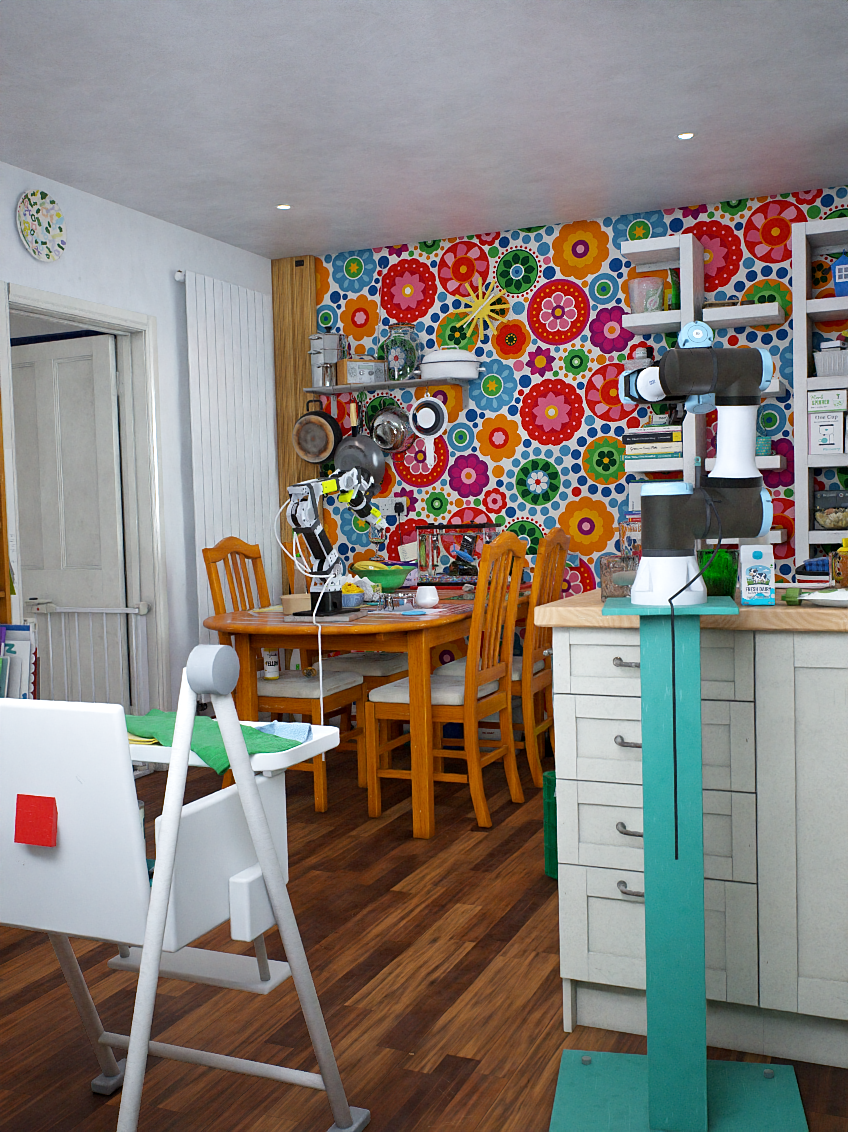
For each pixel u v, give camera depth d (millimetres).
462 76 3385
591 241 5129
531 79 3425
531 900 3163
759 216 4831
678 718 1917
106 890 1642
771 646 2136
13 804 1680
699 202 4891
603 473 5170
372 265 5576
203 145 3950
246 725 2056
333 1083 1935
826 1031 2194
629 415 5106
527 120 3788
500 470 5370
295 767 4188
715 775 2192
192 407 4983
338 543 5743
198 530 5019
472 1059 2262
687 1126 1953
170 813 1583
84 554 4982
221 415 5190
